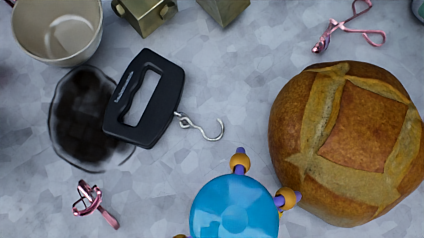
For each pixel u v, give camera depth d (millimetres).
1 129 595
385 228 559
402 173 489
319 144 491
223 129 590
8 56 626
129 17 616
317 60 625
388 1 652
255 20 643
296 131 502
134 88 594
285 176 515
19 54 627
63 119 599
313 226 559
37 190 572
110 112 582
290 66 622
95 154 585
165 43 632
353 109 492
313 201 500
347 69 530
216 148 588
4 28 639
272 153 531
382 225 560
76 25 629
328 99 508
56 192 571
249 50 629
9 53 627
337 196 485
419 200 569
